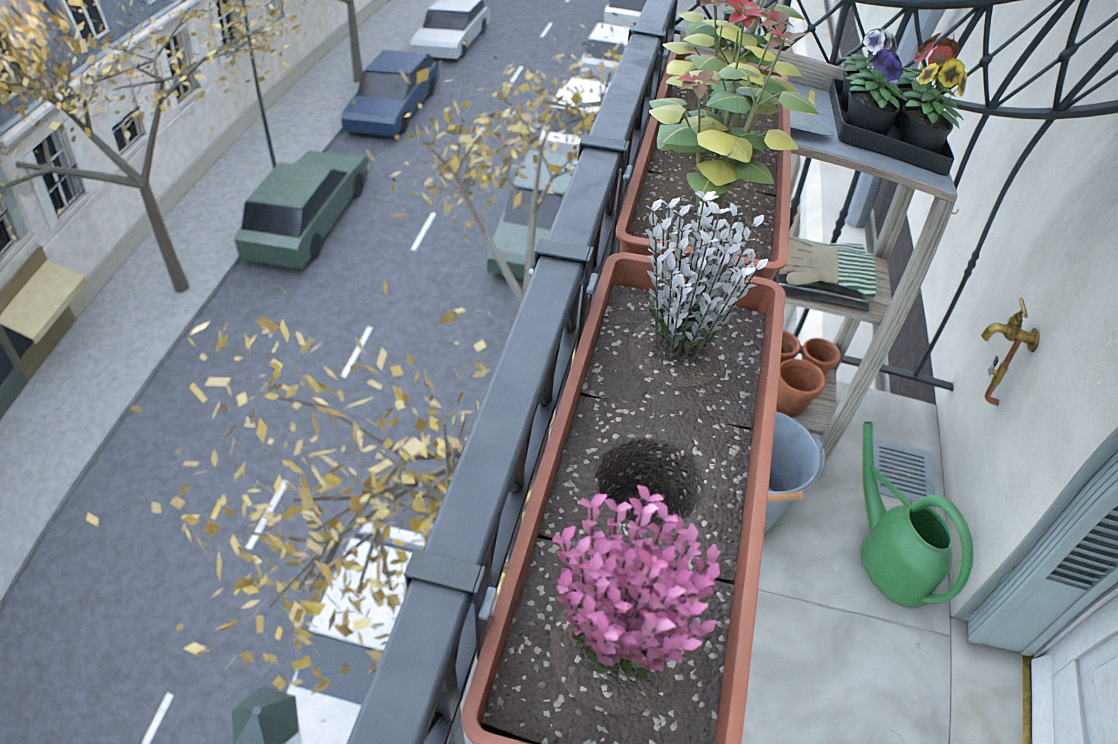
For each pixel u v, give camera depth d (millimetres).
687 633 451
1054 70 1452
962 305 1787
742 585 530
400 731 417
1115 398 1016
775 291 700
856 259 1430
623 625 454
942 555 1438
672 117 689
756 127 924
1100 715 1199
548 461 587
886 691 1459
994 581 1401
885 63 1020
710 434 632
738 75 673
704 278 586
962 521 1366
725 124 725
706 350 683
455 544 486
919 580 1480
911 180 1106
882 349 1409
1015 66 1148
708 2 694
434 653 443
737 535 576
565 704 501
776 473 1670
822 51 1234
